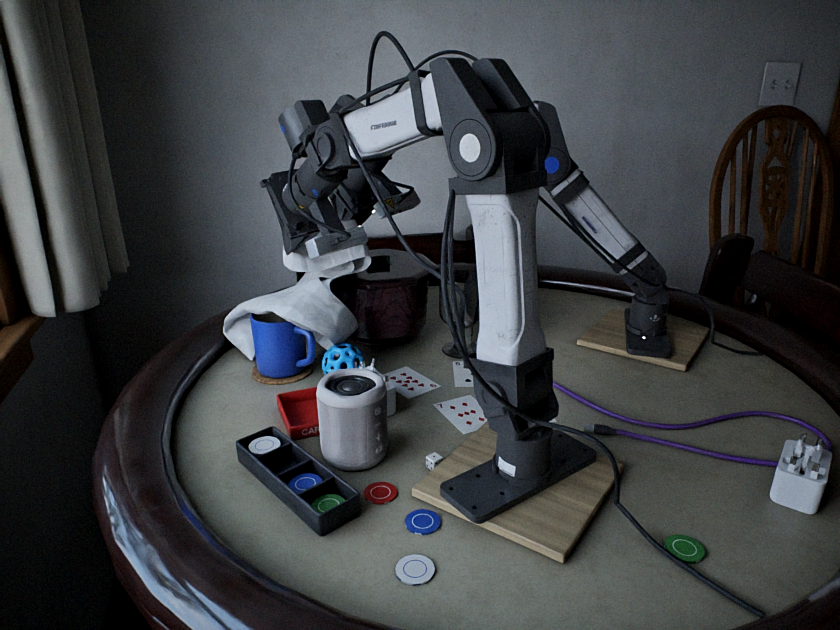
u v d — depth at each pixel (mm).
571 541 619
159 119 1316
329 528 645
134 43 1251
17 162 919
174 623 519
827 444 787
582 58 1499
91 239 1091
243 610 510
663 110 1605
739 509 679
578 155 1592
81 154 1085
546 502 675
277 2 1289
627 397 915
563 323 1183
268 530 652
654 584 581
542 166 618
